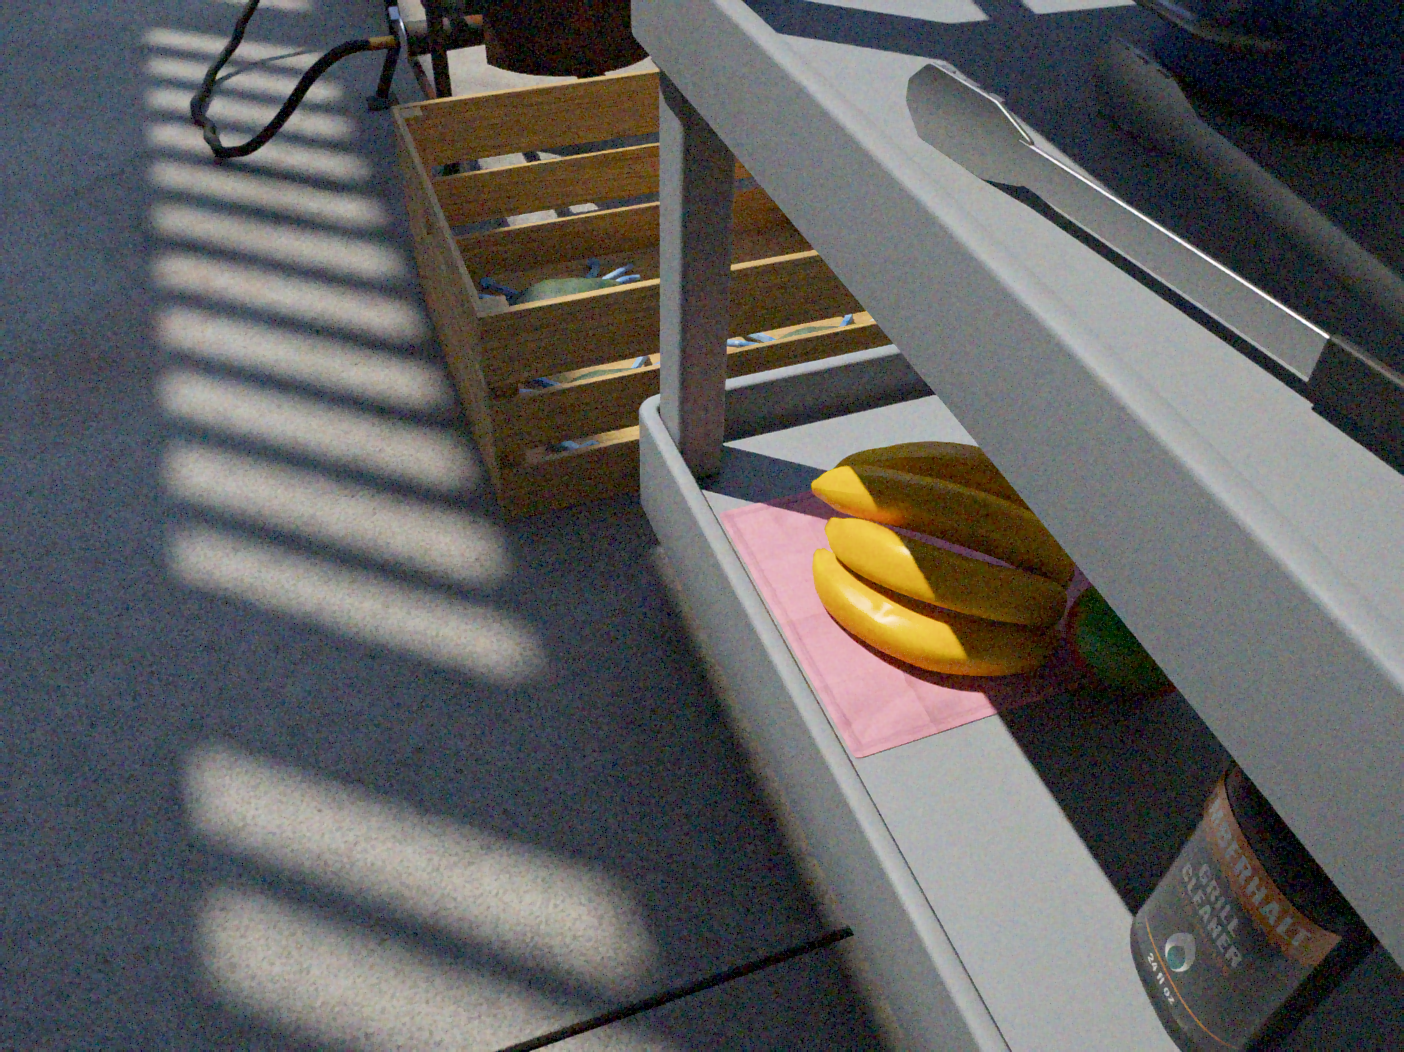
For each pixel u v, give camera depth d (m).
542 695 0.901
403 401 1.155
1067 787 0.654
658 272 1.322
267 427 1.122
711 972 0.745
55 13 1.884
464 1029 0.713
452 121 1.170
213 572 0.983
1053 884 0.610
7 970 0.727
